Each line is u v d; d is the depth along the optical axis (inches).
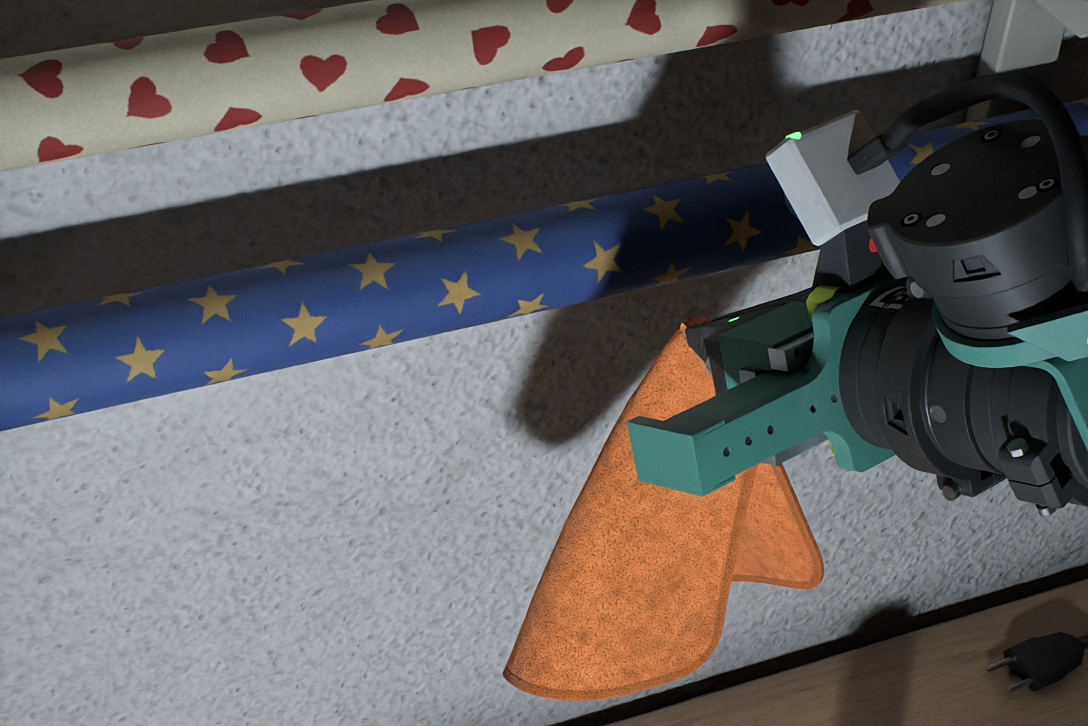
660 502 35.30
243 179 38.71
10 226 37.19
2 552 41.38
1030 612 55.70
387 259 37.84
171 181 38.07
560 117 41.01
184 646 44.98
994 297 26.04
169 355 36.18
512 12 35.49
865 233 29.78
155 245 38.73
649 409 34.49
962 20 44.05
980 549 55.28
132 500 42.02
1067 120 25.52
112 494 41.71
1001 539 55.42
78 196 37.43
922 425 28.73
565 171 41.85
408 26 34.82
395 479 44.77
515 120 40.58
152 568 43.30
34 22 35.12
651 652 36.64
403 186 40.36
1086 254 25.29
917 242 25.98
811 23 38.17
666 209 39.79
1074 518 56.28
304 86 34.22
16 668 43.31
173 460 41.87
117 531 42.32
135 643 44.32
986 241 25.46
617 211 39.53
